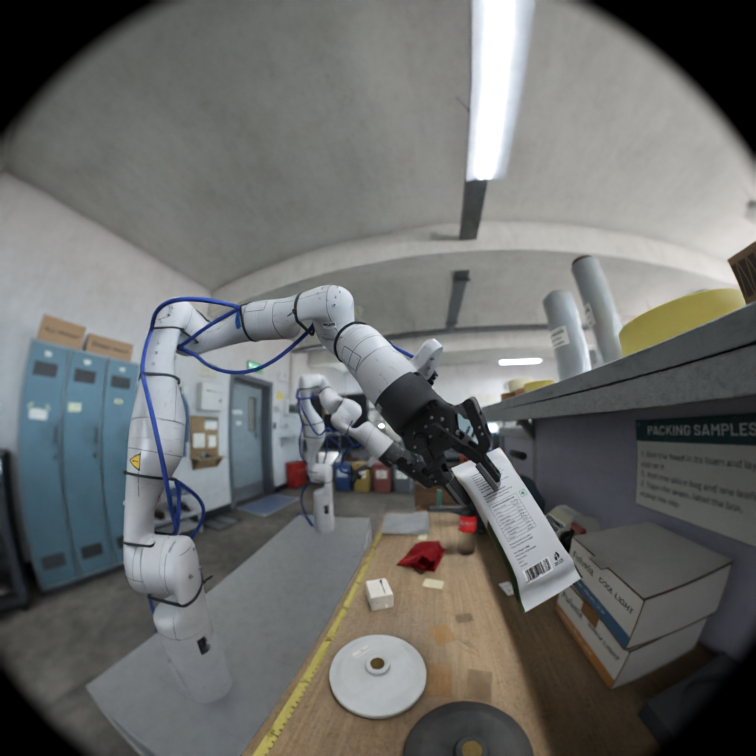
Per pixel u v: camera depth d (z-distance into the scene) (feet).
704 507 0.398
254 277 7.505
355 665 0.722
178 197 3.540
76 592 1.654
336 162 3.697
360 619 1.148
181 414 0.935
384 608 1.255
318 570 2.029
